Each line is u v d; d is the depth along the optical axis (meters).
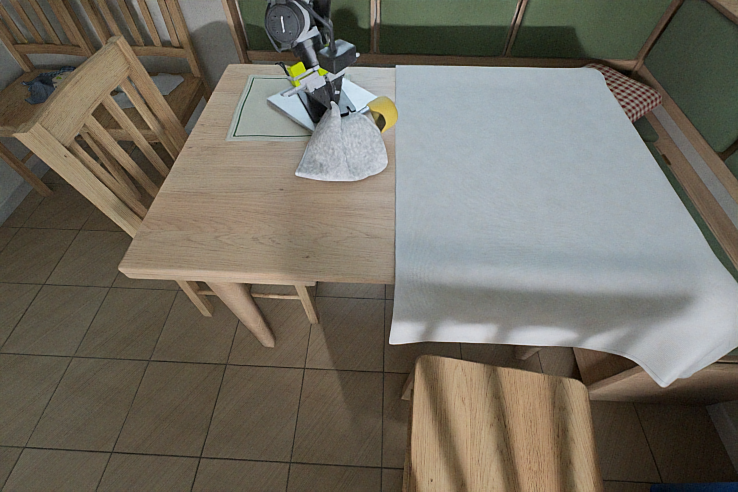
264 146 0.891
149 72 1.651
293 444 1.152
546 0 1.341
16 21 1.574
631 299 0.646
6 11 1.481
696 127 1.228
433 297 0.660
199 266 0.681
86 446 1.145
